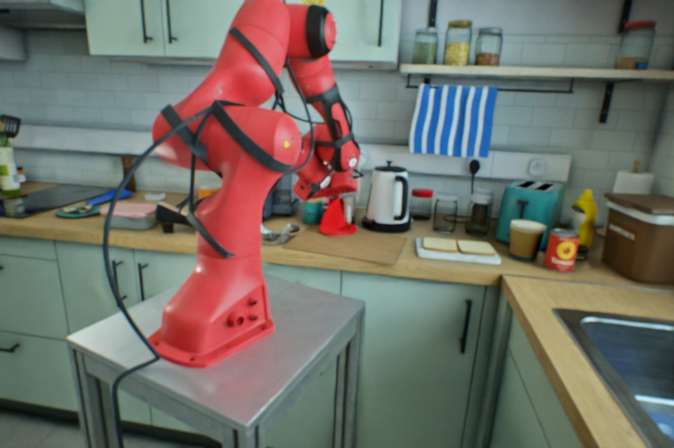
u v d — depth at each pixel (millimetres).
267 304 726
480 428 1238
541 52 1482
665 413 845
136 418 1524
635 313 909
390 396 1298
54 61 1835
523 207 1272
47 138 1891
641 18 1408
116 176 1936
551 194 1247
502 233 1331
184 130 623
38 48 1832
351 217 1455
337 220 1394
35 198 1666
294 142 623
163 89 1778
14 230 1353
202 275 678
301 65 938
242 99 697
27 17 1568
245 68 658
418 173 1678
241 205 648
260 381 591
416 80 1584
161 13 1371
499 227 1340
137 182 1924
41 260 1404
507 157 1553
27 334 1515
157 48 1405
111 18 1406
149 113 1820
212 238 659
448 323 1195
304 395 1358
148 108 1815
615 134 1510
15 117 1803
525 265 1167
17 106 1931
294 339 699
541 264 1179
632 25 1291
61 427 1658
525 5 1459
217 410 533
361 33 1275
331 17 805
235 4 1320
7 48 1761
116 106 1840
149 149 564
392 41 1266
